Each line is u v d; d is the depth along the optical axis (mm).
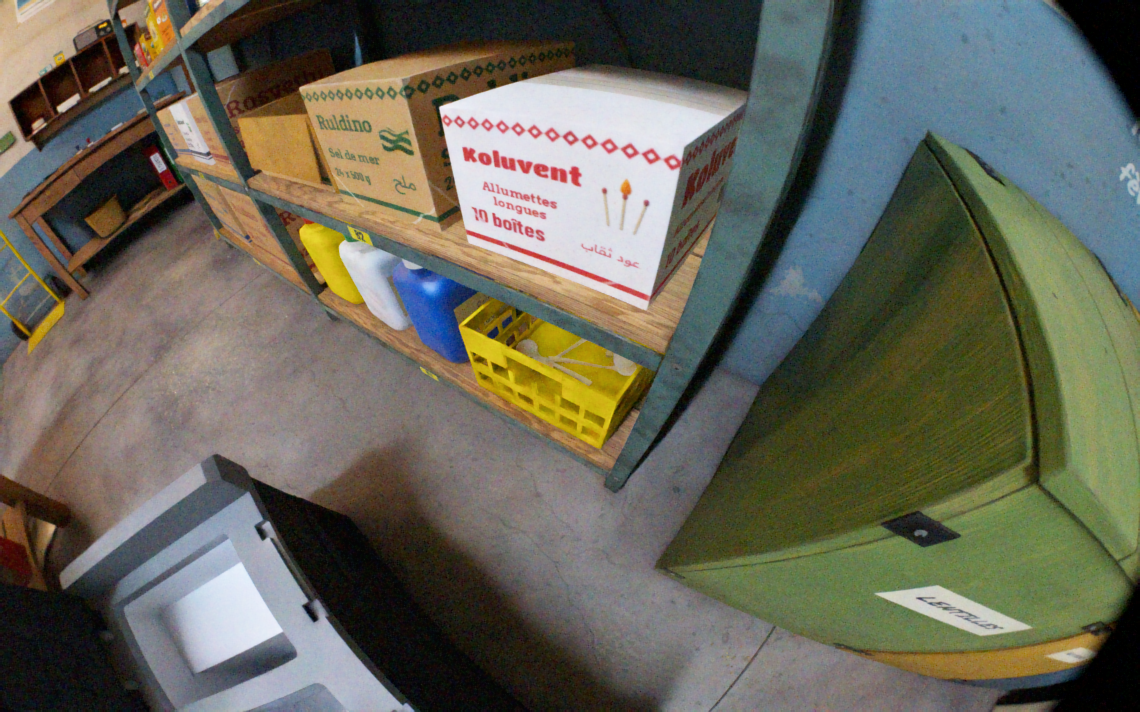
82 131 1089
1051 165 137
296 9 575
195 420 882
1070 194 130
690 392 861
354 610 394
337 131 385
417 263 474
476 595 622
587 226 306
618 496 729
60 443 824
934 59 184
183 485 347
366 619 397
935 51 173
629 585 616
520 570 650
